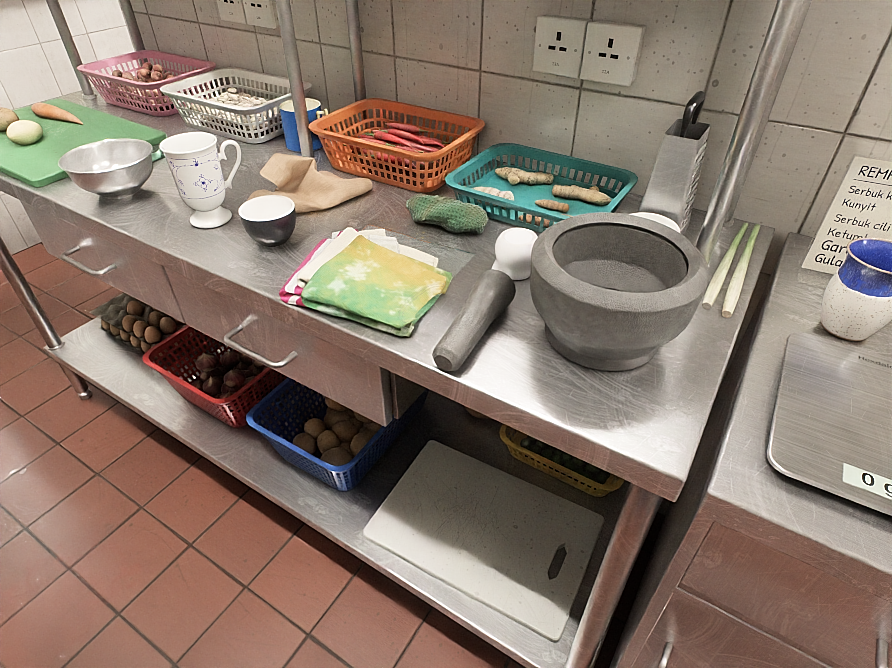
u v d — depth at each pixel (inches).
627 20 34.76
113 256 40.46
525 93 40.92
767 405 24.53
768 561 22.21
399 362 27.50
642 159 38.96
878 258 27.09
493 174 42.29
